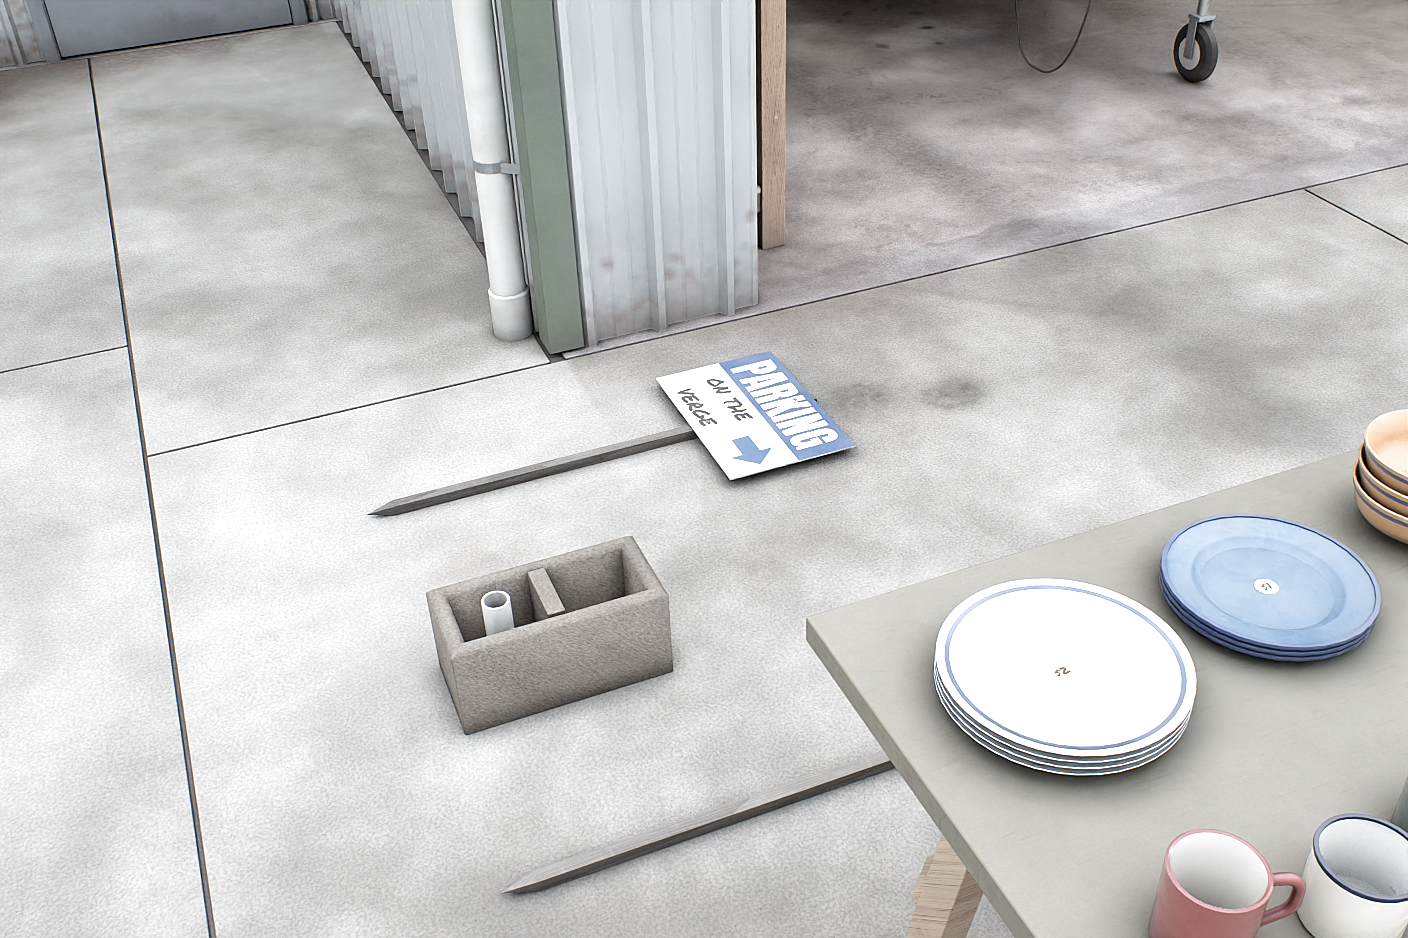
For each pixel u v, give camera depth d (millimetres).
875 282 3694
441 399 3287
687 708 2434
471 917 2092
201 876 2173
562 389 3306
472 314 3620
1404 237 3809
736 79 3244
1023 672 1365
